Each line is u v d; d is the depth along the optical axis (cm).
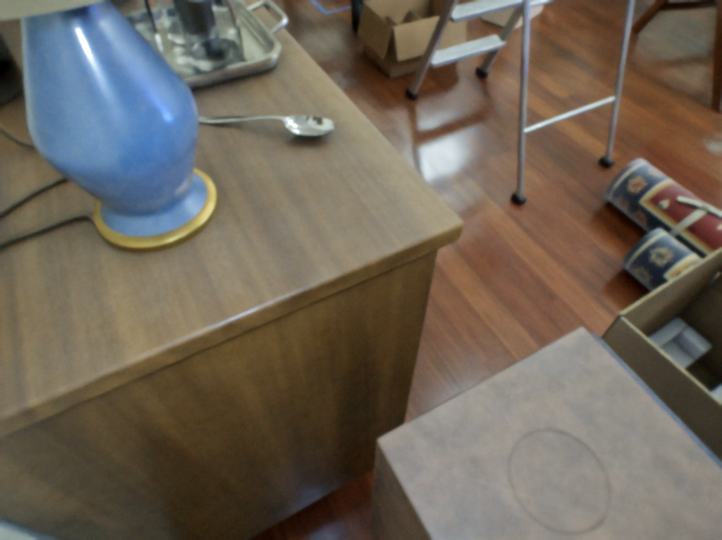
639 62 243.9
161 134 36.8
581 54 248.9
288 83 63.0
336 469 91.0
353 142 55.1
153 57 36.5
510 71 237.9
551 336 142.6
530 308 148.8
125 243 43.9
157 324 39.6
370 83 230.3
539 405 38.5
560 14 278.0
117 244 44.2
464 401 38.7
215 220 47.1
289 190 49.9
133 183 38.2
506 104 219.6
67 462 45.4
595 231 169.7
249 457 66.1
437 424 37.5
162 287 42.0
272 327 46.2
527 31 145.0
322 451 79.6
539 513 33.5
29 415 35.9
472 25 268.9
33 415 36.1
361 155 53.7
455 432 37.1
